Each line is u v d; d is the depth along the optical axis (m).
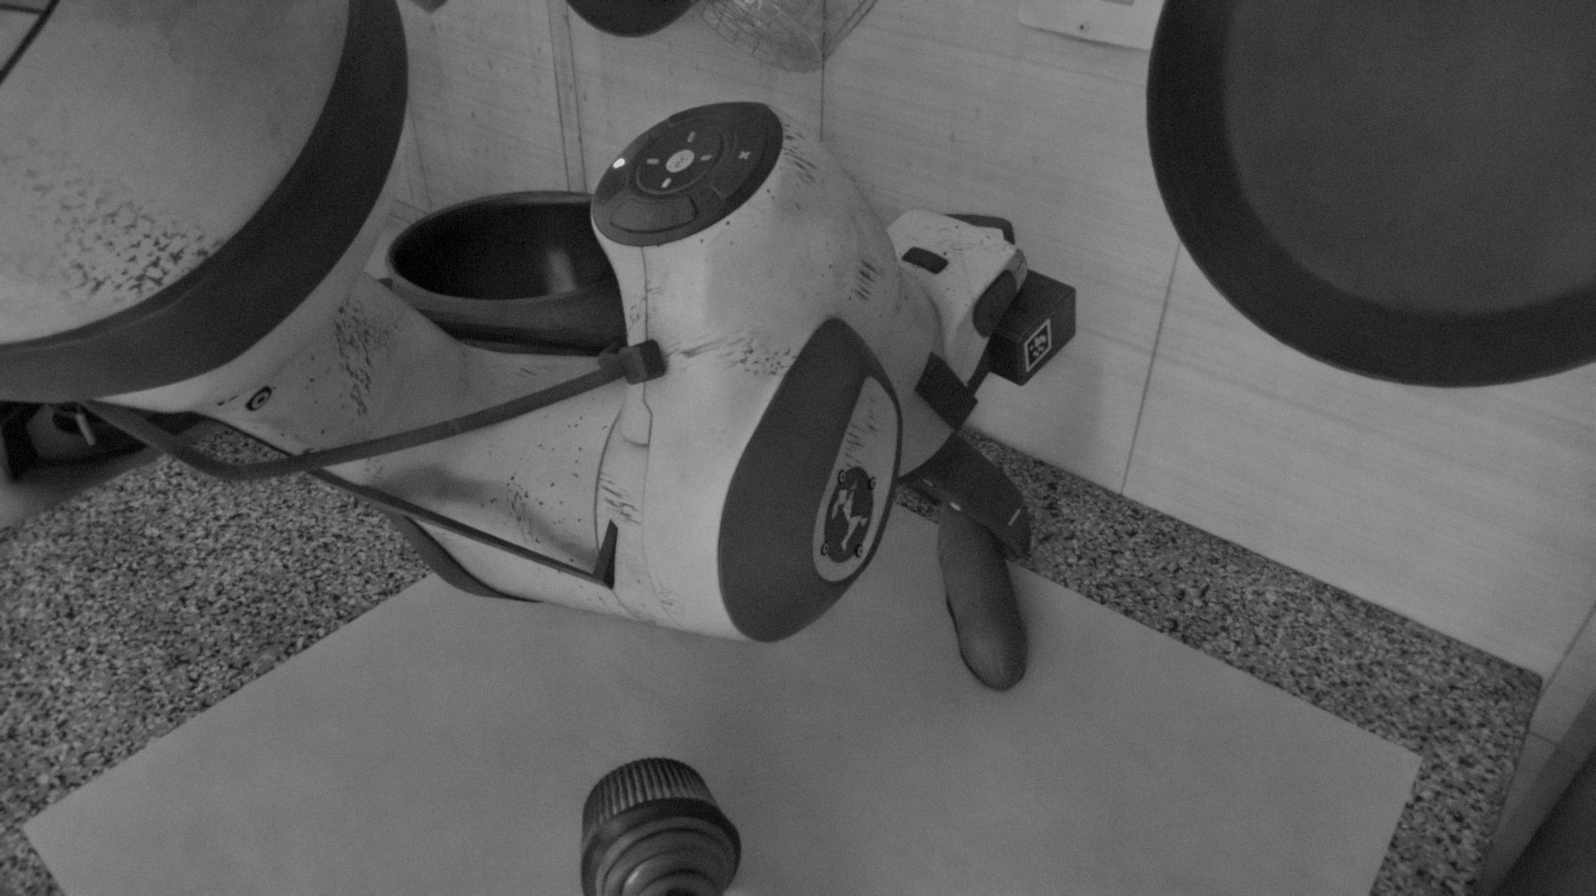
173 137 0.153
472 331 0.382
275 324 0.184
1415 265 0.474
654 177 0.344
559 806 0.482
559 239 0.802
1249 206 0.511
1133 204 0.586
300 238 0.176
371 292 0.327
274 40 0.163
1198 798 0.487
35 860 0.454
